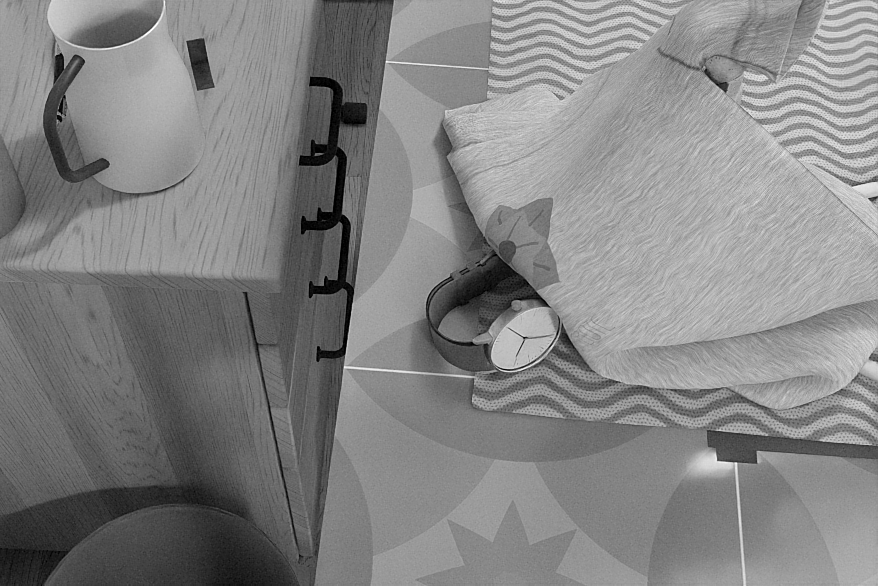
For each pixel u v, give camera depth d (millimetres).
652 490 516
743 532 506
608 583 492
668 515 510
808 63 667
